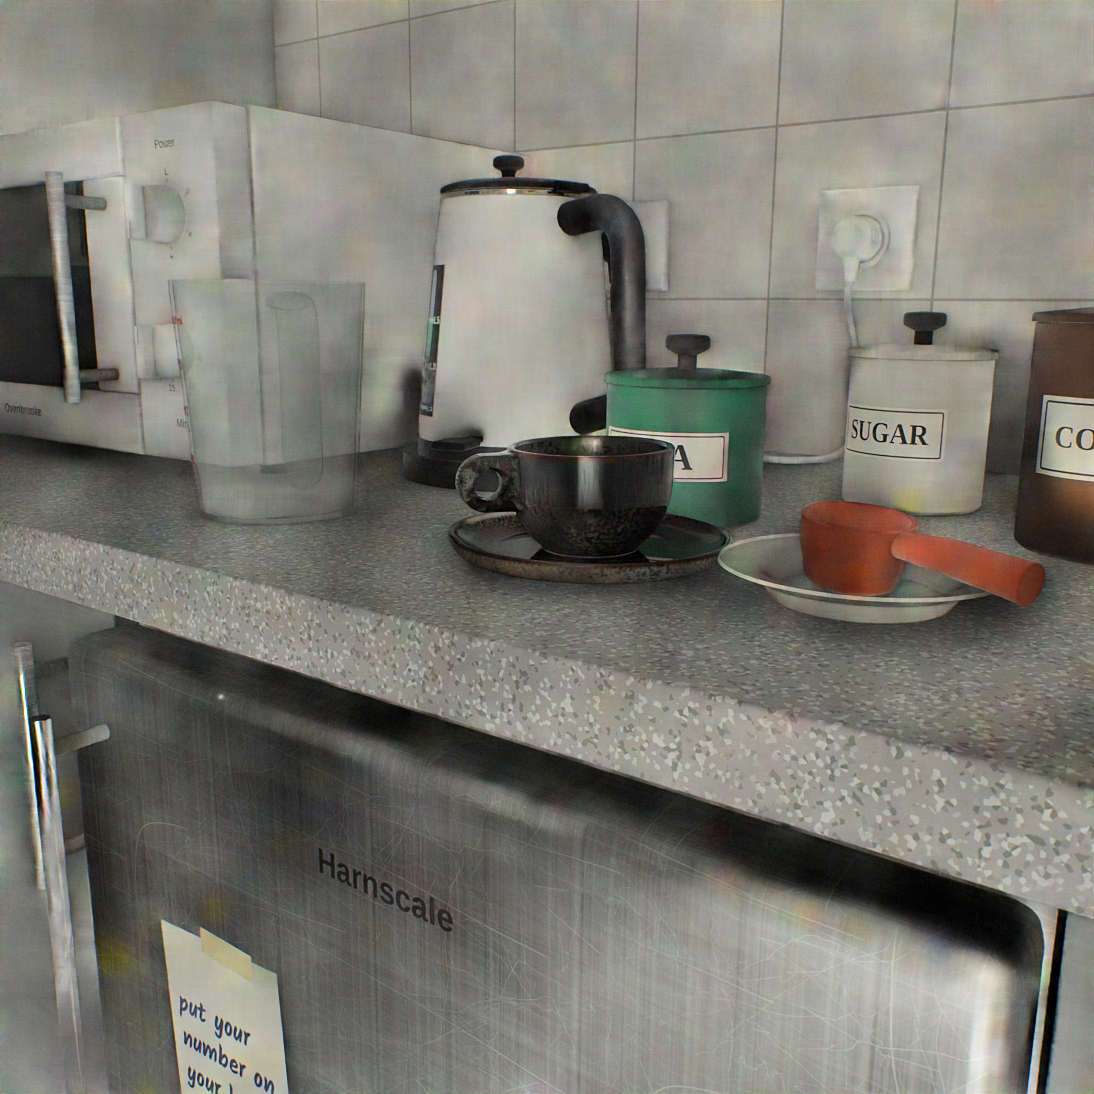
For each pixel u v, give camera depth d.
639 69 1.035
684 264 1.041
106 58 1.169
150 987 0.655
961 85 0.866
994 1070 0.342
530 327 0.768
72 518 0.676
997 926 0.353
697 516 0.650
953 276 0.894
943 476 0.700
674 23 1.006
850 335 0.922
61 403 0.916
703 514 0.650
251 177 0.771
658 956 0.412
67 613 0.721
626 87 1.047
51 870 0.616
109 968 0.683
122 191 0.815
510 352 0.769
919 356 0.685
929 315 0.710
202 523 0.664
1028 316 0.864
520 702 0.433
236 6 1.286
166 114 0.766
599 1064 0.440
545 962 0.449
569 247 0.773
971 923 0.354
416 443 0.880
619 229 0.721
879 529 0.509
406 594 0.506
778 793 0.369
